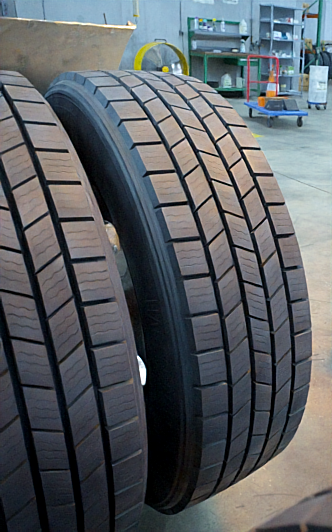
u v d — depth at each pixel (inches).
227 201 33.24
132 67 364.69
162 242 30.70
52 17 322.39
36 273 25.79
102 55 55.55
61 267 26.18
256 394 34.18
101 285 27.30
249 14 412.85
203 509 52.10
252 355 33.39
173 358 31.25
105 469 27.93
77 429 26.22
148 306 32.19
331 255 117.57
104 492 28.44
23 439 24.54
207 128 35.85
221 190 33.31
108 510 29.37
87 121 35.23
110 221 39.36
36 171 28.04
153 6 361.16
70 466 26.89
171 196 31.27
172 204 31.39
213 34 397.68
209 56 373.40
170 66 361.35
